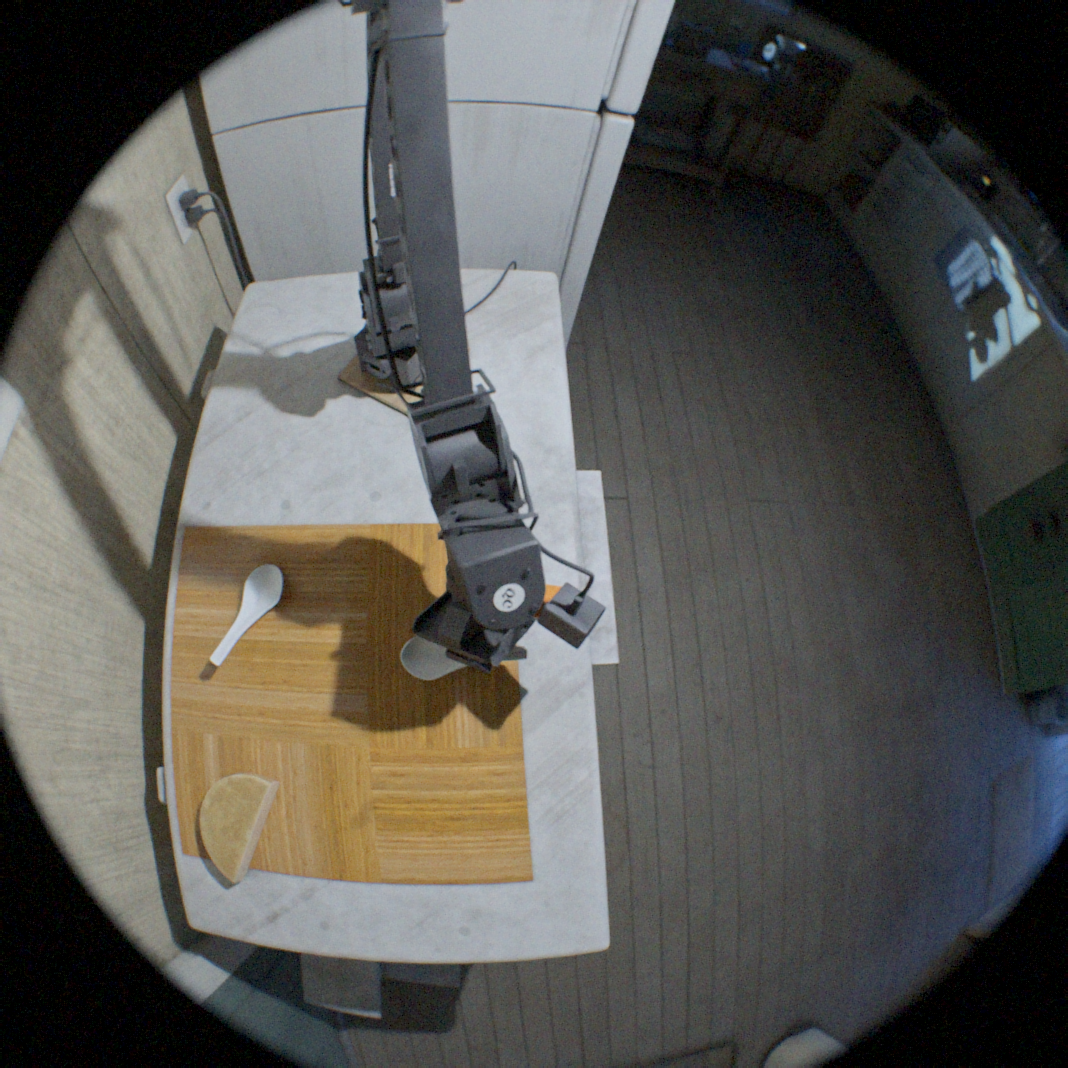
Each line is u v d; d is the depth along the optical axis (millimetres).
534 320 714
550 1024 1018
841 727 1469
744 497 1681
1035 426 1420
